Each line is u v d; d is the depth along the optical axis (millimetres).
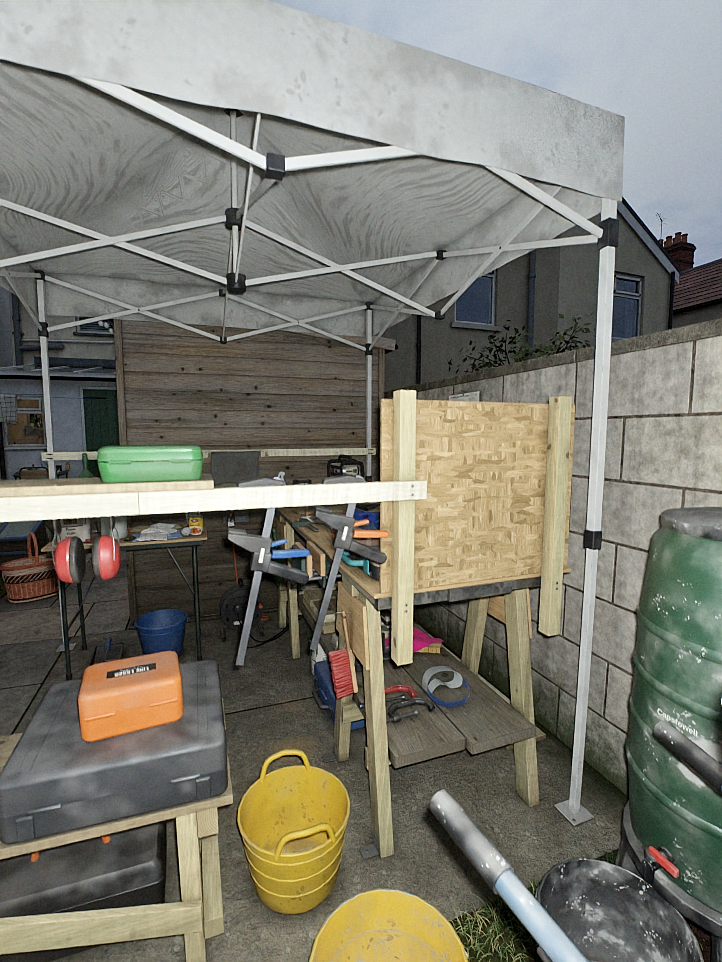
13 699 2158
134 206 2144
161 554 3036
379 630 1396
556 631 1384
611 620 1629
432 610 2909
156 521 3001
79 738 1009
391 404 1171
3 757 1132
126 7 838
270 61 931
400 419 1134
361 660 1411
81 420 7149
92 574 4128
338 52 979
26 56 793
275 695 2219
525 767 1551
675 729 788
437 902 1217
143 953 1084
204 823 1012
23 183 1679
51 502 872
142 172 1950
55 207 1919
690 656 895
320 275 2785
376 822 1373
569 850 1370
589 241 1377
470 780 1664
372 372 3409
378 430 3471
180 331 2932
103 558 942
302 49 951
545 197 1227
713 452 1280
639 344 1478
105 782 928
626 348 1524
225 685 2306
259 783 1362
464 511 1279
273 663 2533
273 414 3191
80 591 2630
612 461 1602
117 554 970
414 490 1138
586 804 1545
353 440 3413
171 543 2449
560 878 1066
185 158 1988
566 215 1259
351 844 1399
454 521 1271
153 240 2348
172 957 1077
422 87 1055
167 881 1272
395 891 1009
